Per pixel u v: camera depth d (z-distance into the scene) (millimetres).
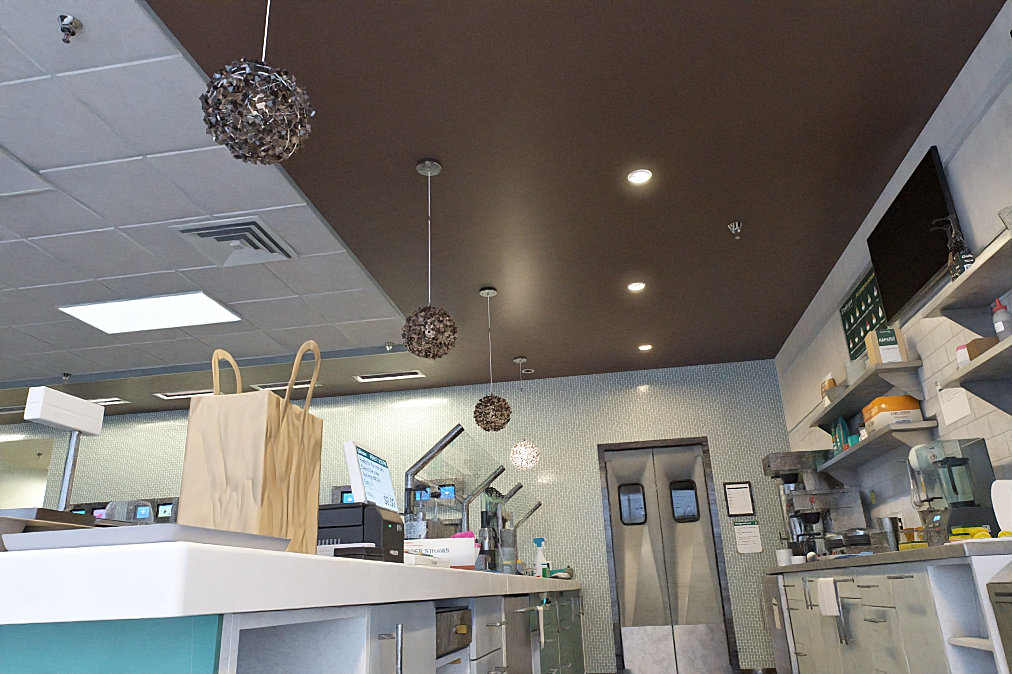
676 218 4255
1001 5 2758
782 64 3021
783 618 4604
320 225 4283
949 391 3482
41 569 703
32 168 3621
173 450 7761
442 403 7450
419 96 3115
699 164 3716
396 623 1354
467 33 2777
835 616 3429
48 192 3820
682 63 2989
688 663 6327
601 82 3080
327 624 1210
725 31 2826
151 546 695
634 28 2789
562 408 7227
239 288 5089
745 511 6611
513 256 4644
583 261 4761
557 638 4245
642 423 7046
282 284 5056
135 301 5182
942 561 2315
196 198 3939
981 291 2894
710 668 6286
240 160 3619
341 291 5223
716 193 4001
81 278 4826
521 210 4087
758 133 3481
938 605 2395
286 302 5364
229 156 3583
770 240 4585
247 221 4163
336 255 4666
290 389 1162
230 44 2778
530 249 4560
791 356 6406
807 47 2931
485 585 2138
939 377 3583
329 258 4702
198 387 7132
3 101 3127
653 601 6545
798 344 6138
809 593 3902
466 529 4579
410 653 1421
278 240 4403
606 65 2981
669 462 6942
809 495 4764
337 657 1189
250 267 4778
